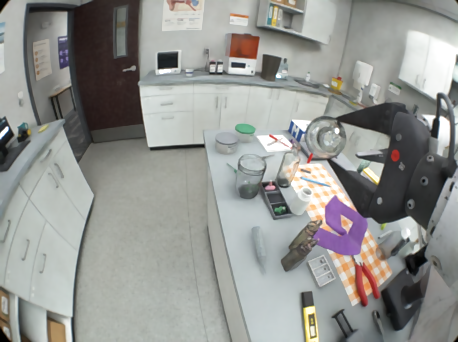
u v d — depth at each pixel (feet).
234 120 6.581
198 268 3.658
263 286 1.120
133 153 6.584
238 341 1.615
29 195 1.601
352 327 0.767
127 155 6.448
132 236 3.977
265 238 1.451
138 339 2.050
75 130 7.739
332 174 2.243
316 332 0.777
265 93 6.073
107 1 3.071
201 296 3.146
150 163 6.235
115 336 1.912
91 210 4.258
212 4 4.823
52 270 1.738
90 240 3.541
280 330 0.845
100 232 3.813
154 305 2.781
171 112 5.789
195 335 2.422
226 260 1.880
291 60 7.095
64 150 2.886
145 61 5.828
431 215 0.175
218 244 2.472
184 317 2.708
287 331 0.835
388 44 4.103
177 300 2.985
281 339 0.787
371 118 0.430
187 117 6.070
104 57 4.633
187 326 2.557
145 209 4.699
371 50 5.173
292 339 0.780
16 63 1.186
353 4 4.740
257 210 1.679
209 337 2.426
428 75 2.414
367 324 0.747
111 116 6.355
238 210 1.659
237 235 1.453
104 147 6.710
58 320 1.324
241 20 5.505
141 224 4.306
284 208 1.591
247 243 1.401
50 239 1.995
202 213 4.884
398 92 4.531
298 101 6.539
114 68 5.094
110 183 5.215
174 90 5.296
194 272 3.568
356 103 6.245
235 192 1.830
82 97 5.290
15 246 0.948
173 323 2.553
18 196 1.290
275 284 1.134
